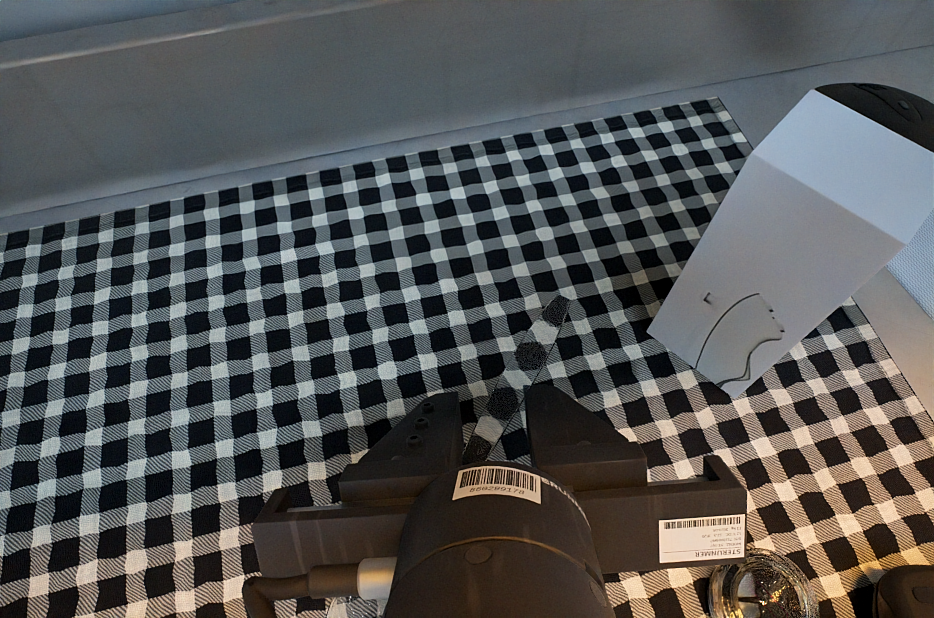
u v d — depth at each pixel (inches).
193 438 11.24
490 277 13.06
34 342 12.31
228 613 9.77
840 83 15.31
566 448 7.66
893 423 11.36
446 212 13.96
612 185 14.35
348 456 11.07
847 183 7.44
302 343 12.27
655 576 10.05
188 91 12.37
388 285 12.97
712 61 15.40
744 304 9.70
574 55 14.12
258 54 12.05
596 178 14.46
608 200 14.12
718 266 9.57
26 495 10.73
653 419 11.43
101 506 10.62
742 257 9.07
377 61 12.92
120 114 12.41
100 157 13.21
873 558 10.16
